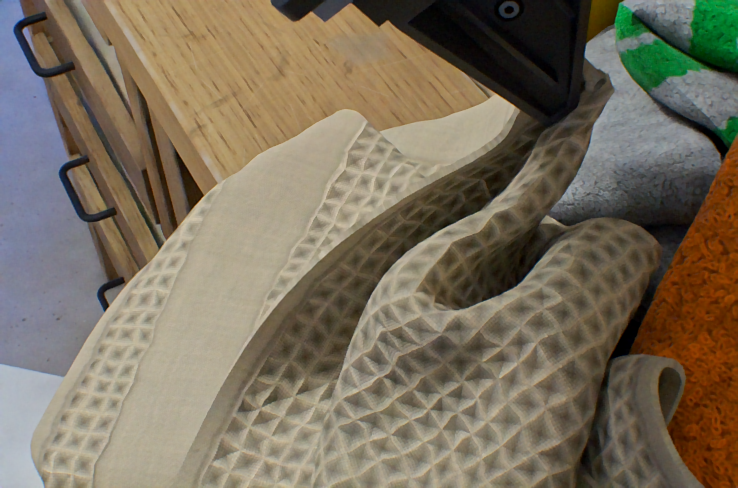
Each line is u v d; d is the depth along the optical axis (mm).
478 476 364
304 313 433
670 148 440
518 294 370
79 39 1183
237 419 432
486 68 383
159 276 499
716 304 381
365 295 442
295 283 426
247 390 433
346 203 512
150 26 642
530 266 427
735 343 376
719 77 445
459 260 390
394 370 384
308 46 618
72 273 1792
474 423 371
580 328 367
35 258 1821
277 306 428
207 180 576
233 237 501
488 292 411
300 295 429
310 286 429
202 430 430
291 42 622
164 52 626
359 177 517
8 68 2149
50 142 2000
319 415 433
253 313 477
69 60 1223
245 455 428
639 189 434
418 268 383
